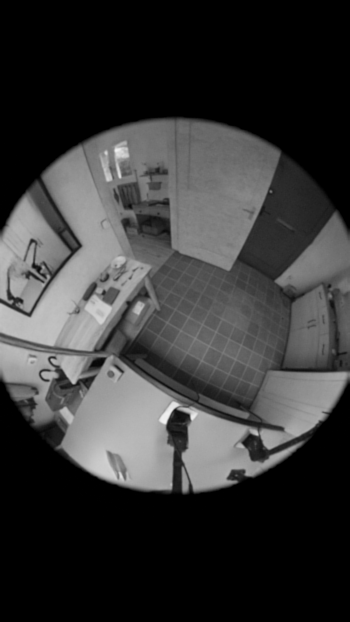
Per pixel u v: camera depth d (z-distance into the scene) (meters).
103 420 0.382
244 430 0.340
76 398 0.639
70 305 0.618
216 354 1.244
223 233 1.206
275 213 0.808
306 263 0.950
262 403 0.793
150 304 1.299
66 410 0.538
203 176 0.666
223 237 1.257
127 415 0.415
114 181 1.301
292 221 0.720
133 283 0.704
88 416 0.377
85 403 0.416
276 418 0.479
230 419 0.392
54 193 0.171
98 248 0.636
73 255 0.490
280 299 1.507
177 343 1.313
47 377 0.480
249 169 0.407
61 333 0.569
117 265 0.768
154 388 0.489
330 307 0.581
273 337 1.269
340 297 0.488
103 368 0.522
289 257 1.128
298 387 0.498
